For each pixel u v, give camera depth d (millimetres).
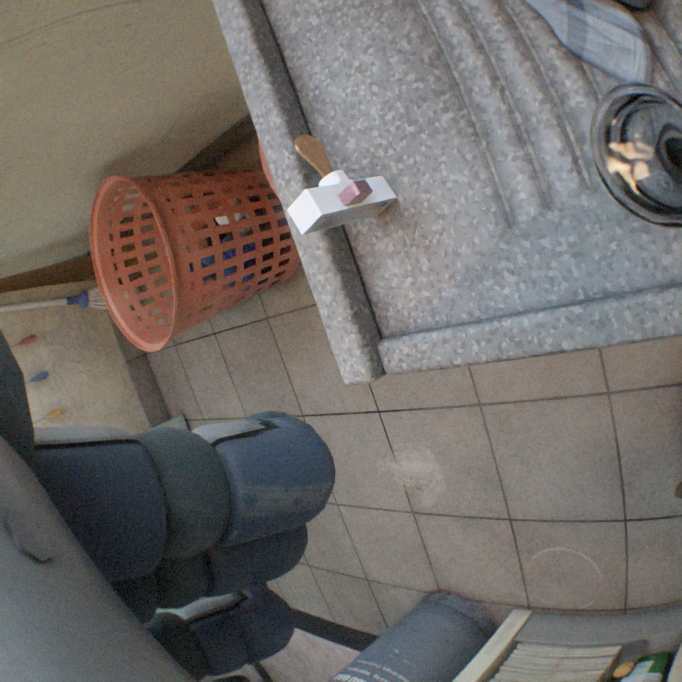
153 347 1199
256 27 281
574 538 1084
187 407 2081
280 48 294
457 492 1281
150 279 1368
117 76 694
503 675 1037
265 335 1578
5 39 333
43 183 1004
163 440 51
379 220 293
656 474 903
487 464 1191
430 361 287
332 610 1905
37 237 1417
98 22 485
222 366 1796
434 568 1432
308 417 1572
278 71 289
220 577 64
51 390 1885
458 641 1240
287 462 58
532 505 1140
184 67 777
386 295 307
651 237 197
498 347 256
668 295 190
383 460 1420
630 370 892
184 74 807
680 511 874
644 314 200
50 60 509
